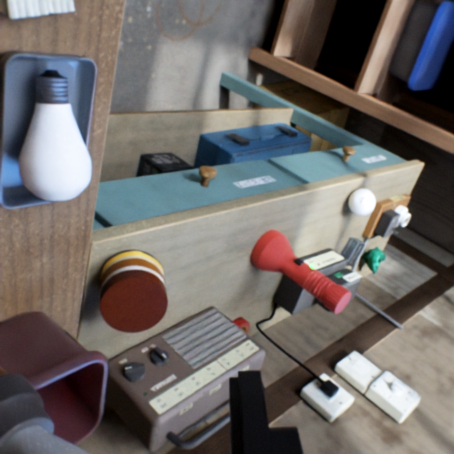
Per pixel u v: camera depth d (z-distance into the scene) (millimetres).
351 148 1246
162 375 799
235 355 863
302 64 1913
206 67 1721
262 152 1382
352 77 1983
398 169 1304
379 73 1619
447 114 1772
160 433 749
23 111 427
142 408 747
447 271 1759
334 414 1006
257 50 1807
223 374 825
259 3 1744
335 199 1118
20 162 418
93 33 438
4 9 365
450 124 1772
